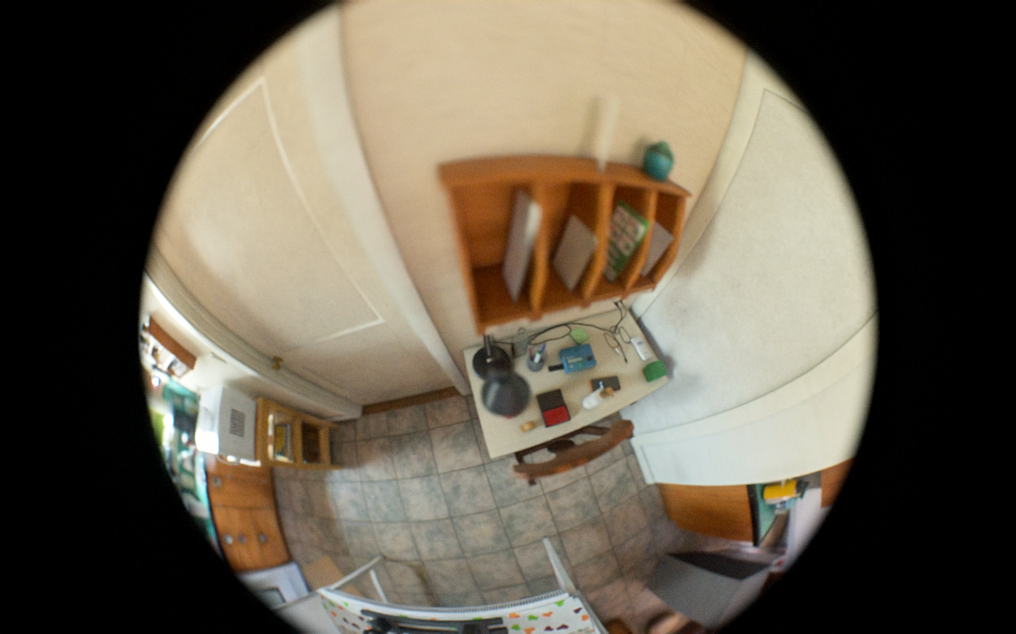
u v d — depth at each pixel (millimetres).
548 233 542
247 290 358
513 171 275
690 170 414
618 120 292
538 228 346
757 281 396
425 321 689
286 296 474
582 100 252
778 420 307
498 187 394
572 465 497
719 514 508
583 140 336
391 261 454
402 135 247
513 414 480
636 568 734
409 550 869
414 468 1239
